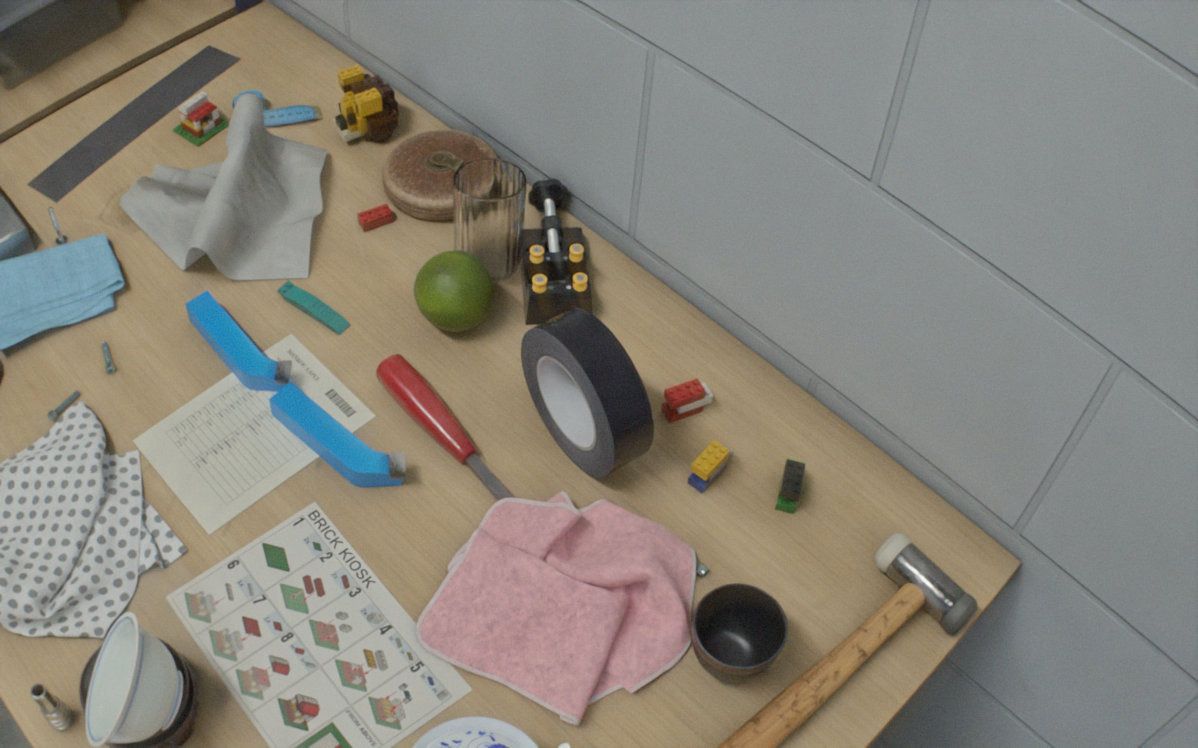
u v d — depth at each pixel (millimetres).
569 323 900
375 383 1015
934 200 795
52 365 1013
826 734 828
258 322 1053
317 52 1313
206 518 922
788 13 798
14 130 1234
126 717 705
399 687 841
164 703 727
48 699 763
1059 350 778
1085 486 826
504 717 831
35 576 844
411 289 1084
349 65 1297
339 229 1130
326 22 1309
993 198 752
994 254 779
